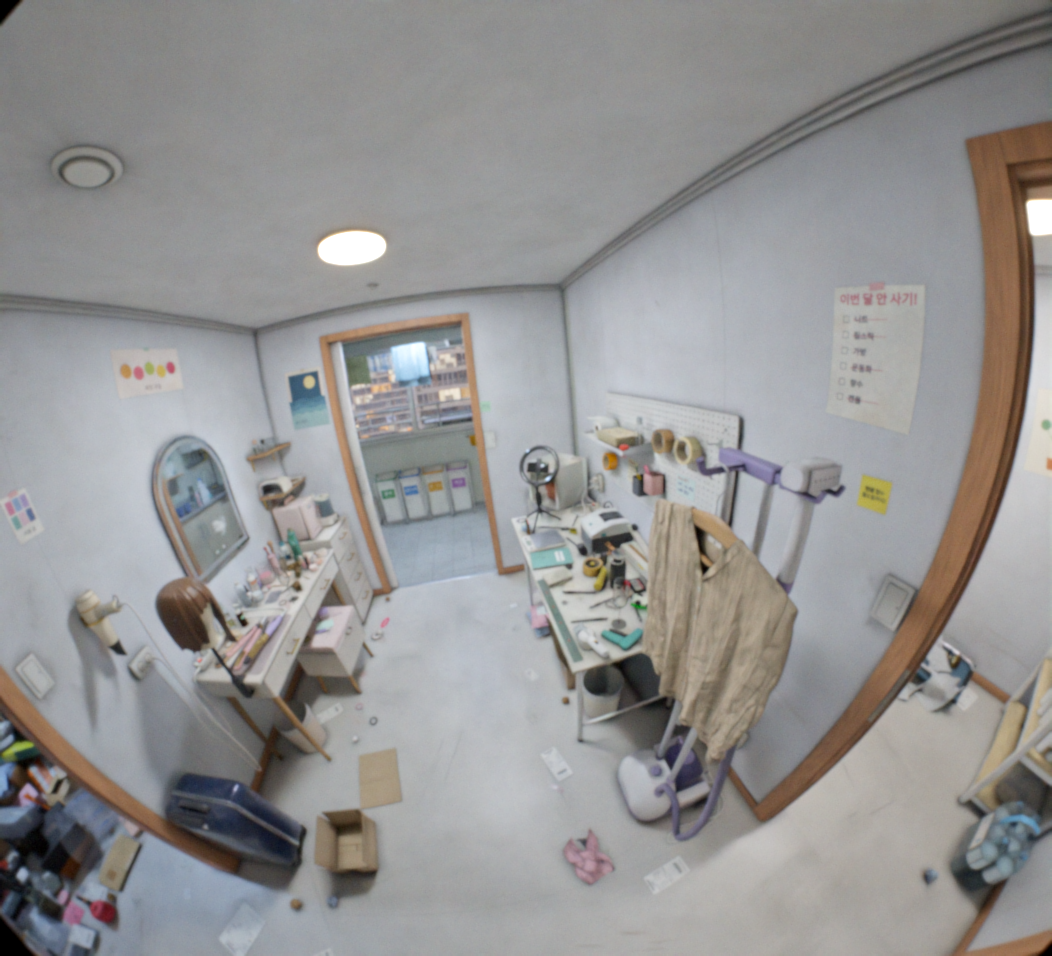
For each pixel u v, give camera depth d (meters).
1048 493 0.473
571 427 2.497
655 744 1.099
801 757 0.632
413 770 1.139
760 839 0.655
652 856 0.716
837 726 0.530
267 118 0.298
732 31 0.206
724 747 0.478
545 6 0.208
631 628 1.120
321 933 0.365
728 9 0.167
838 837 0.522
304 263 1.017
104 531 0.587
